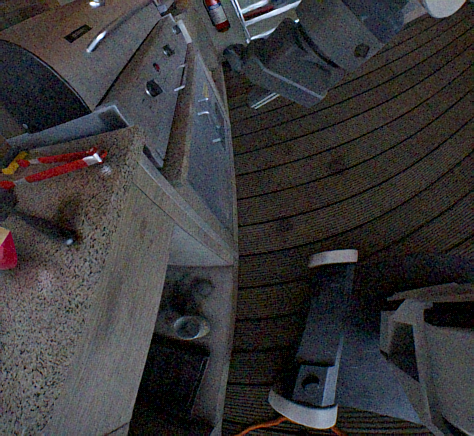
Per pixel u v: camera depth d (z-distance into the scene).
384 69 0.994
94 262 0.170
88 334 0.114
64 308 0.111
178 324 0.396
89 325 0.126
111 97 0.464
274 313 0.378
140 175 0.359
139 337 0.157
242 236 0.766
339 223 0.558
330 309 0.218
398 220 0.359
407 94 0.737
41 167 0.394
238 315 0.437
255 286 0.536
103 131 0.456
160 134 0.529
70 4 0.677
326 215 0.626
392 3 0.090
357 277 0.259
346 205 0.599
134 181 0.338
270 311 0.395
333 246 0.492
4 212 0.289
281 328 0.302
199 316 0.435
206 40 1.962
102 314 0.151
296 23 0.189
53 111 0.442
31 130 0.508
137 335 0.158
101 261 0.178
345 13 0.119
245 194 0.956
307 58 0.167
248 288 0.546
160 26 0.920
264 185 0.943
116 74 0.557
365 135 0.792
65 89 0.398
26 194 0.324
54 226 0.208
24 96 0.440
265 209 0.827
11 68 0.404
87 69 0.462
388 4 0.091
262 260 0.619
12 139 0.591
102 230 0.204
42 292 0.130
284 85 0.199
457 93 0.411
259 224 0.777
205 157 0.729
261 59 0.200
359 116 0.902
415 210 0.320
